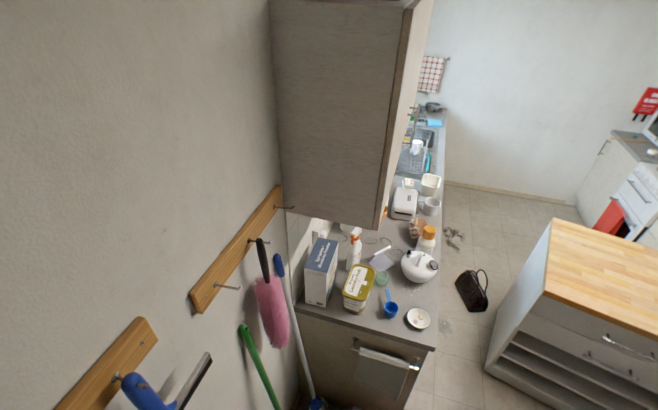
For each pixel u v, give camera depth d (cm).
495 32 286.3
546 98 304.5
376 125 78.9
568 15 264.8
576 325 149.6
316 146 87.7
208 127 59.2
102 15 36.6
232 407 98.1
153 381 58.9
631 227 249.8
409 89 107.2
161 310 57.0
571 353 159.1
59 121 34.6
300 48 73.5
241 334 90.1
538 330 162.7
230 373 91.5
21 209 32.8
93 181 39.7
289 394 171.1
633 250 169.6
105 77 38.5
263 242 79.6
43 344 37.8
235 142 69.2
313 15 68.6
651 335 131.9
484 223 329.2
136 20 40.9
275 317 93.4
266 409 134.5
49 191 35.0
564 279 152.7
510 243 306.2
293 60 75.6
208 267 69.0
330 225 180.7
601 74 281.2
